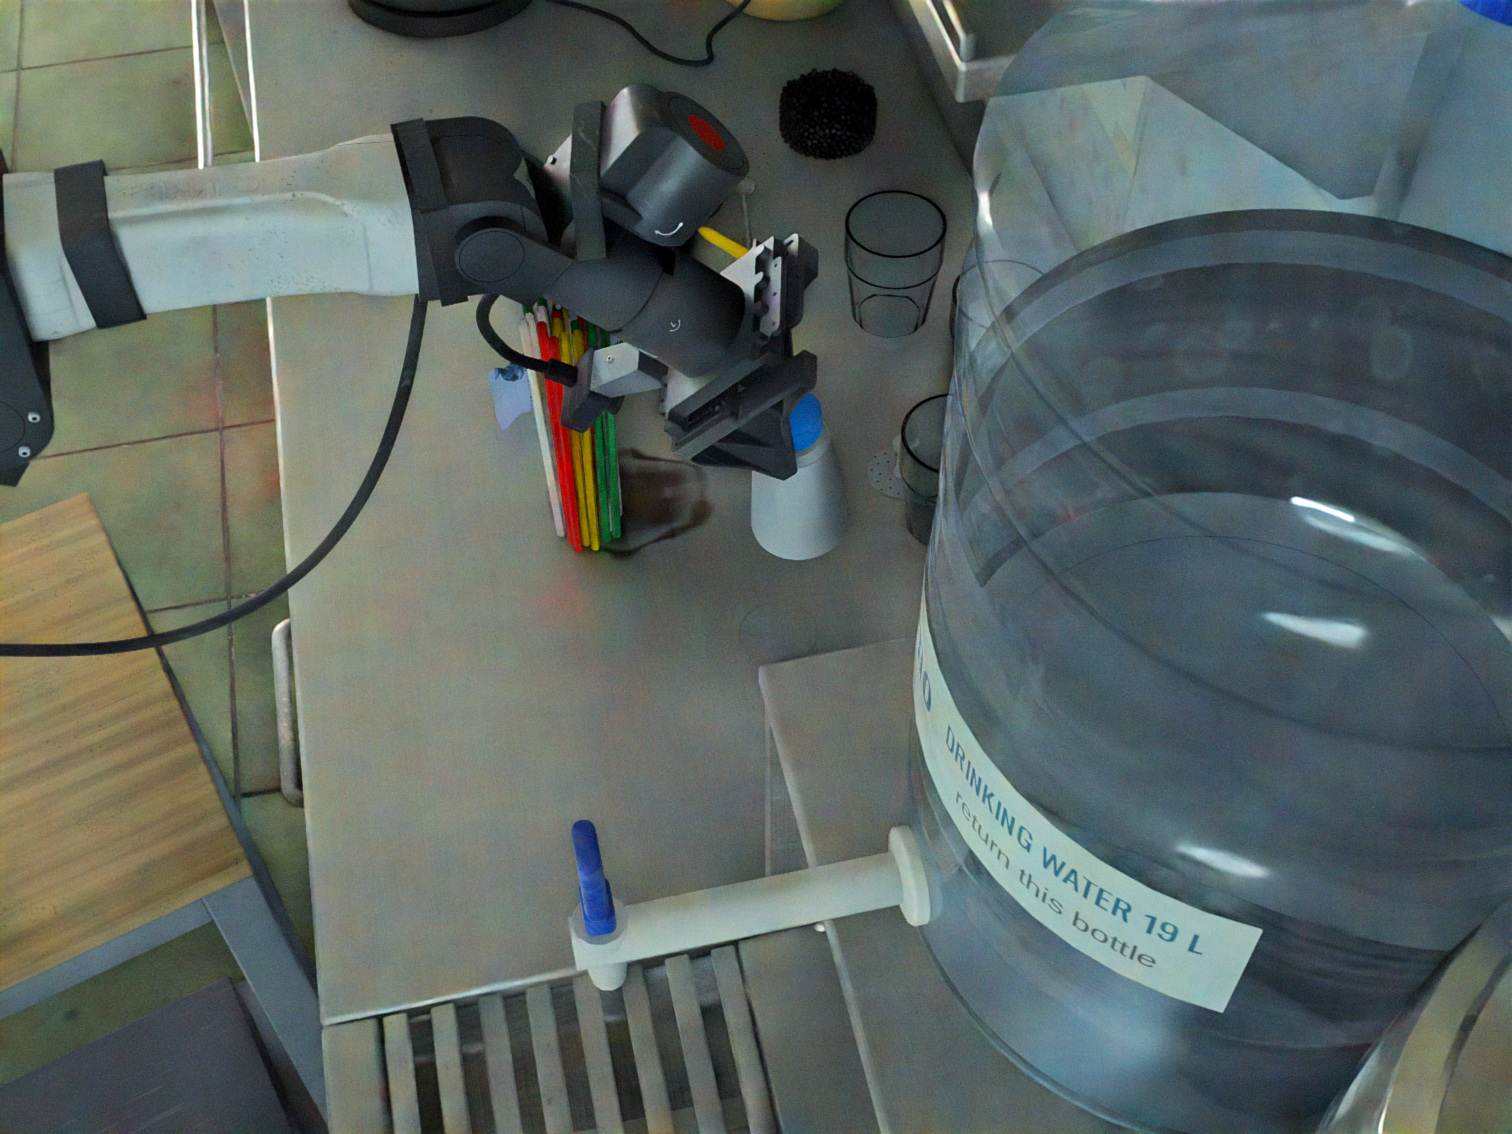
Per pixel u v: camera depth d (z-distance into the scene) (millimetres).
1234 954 544
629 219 863
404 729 1096
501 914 1017
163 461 2385
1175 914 540
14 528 1201
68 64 2935
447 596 1160
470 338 1308
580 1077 1016
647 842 1046
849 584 1163
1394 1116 358
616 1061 1022
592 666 1124
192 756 1088
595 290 889
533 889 1027
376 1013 983
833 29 1539
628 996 987
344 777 1075
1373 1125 372
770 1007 981
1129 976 582
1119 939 568
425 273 844
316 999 1201
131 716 1106
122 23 2999
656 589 1162
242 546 2292
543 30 1542
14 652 959
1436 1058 364
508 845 1045
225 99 2869
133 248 797
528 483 1220
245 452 2393
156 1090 1583
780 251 951
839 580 1165
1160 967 568
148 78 2905
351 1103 949
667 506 1205
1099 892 556
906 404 1263
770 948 1003
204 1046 1608
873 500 1208
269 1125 1562
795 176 1418
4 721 1105
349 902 1023
